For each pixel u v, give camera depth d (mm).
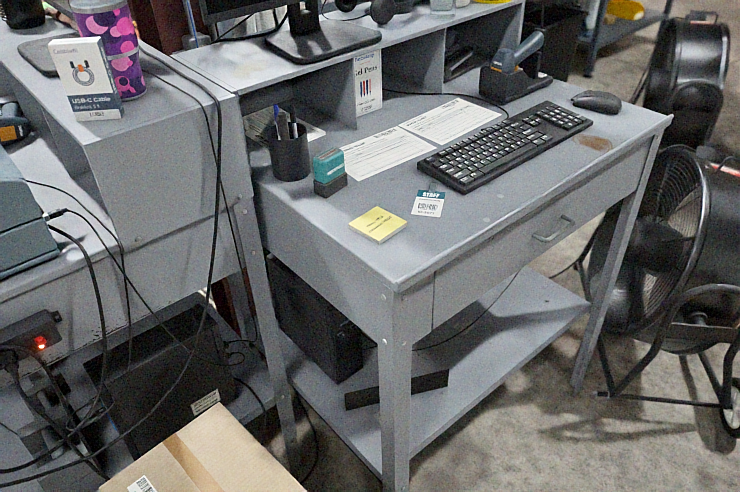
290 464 1751
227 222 1163
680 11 5324
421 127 1338
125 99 1023
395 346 1014
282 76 1130
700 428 1865
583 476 1746
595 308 1772
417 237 1006
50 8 1429
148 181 999
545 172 1165
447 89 1507
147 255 1076
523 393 1994
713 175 1702
